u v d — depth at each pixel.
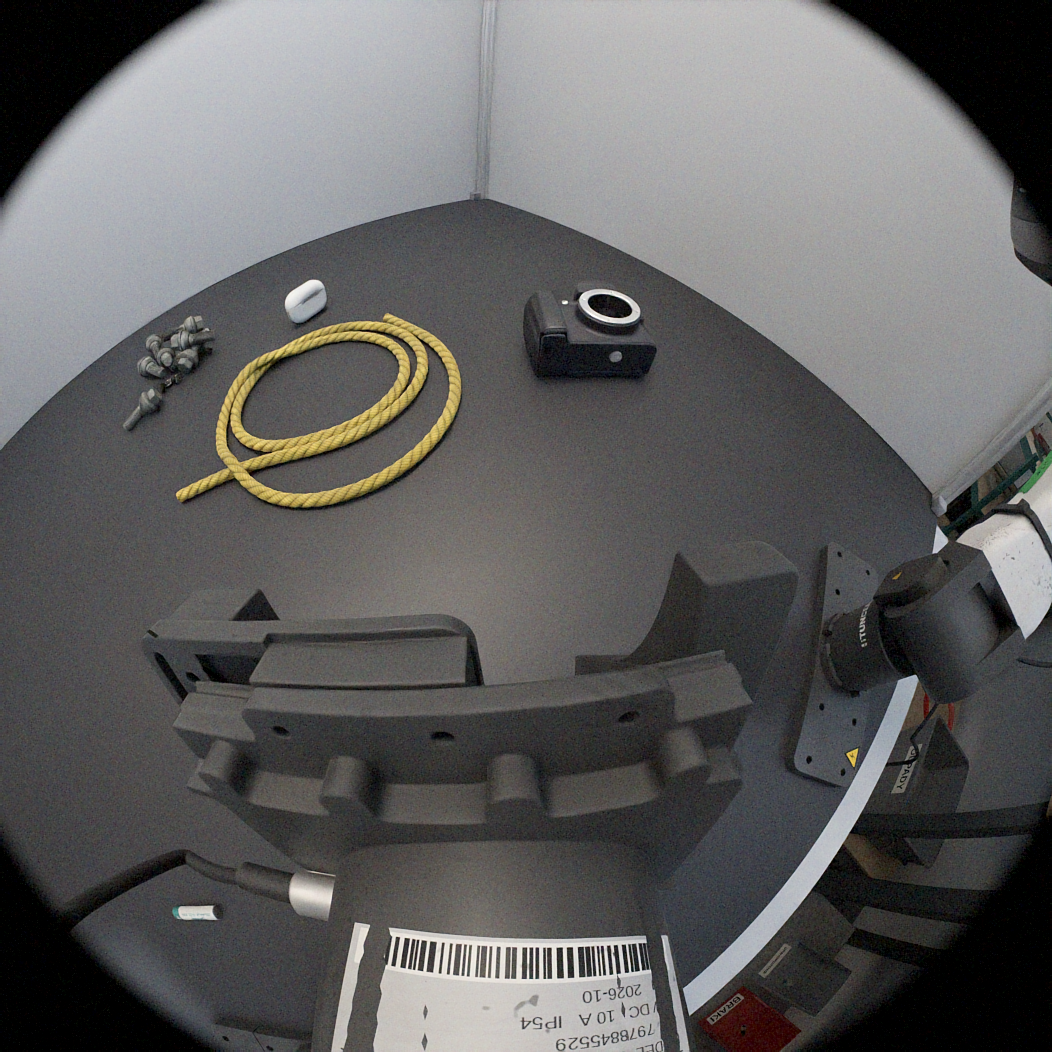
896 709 0.213
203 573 0.240
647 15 0.207
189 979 0.077
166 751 0.171
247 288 0.469
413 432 0.317
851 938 0.403
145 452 0.296
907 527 0.309
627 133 0.394
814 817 0.175
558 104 0.423
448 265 0.487
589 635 0.242
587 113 0.407
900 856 0.469
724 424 0.351
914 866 0.474
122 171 0.218
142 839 0.132
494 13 0.308
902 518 0.314
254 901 0.133
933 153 0.117
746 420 0.358
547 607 0.250
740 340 0.444
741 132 0.282
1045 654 0.464
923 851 0.428
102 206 0.234
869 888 0.326
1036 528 0.077
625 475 0.308
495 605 0.248
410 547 0.265
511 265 0.494
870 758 0.194
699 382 0.381
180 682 0.052
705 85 0.258
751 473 0.321
